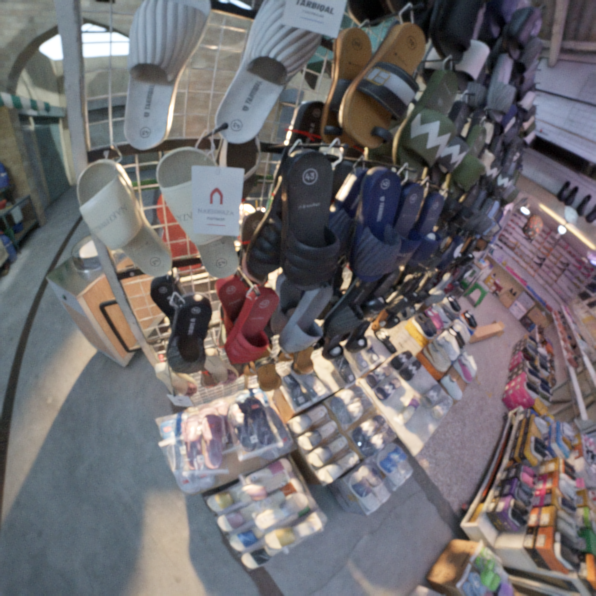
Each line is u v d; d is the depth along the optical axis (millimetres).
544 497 488
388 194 365
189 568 543
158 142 258
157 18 94
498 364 2258
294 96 2951
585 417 698
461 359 1517
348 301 650
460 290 3267
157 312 1590
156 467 959
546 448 764
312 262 348
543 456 730
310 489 1076
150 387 1336
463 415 1609
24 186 1754
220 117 246
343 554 743
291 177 276
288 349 629
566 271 2355
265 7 119
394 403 1230
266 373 741
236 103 239
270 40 145
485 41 241
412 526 867
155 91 196
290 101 3087
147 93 193
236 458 918
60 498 520
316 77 2538
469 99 453
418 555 685
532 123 564
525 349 2165
